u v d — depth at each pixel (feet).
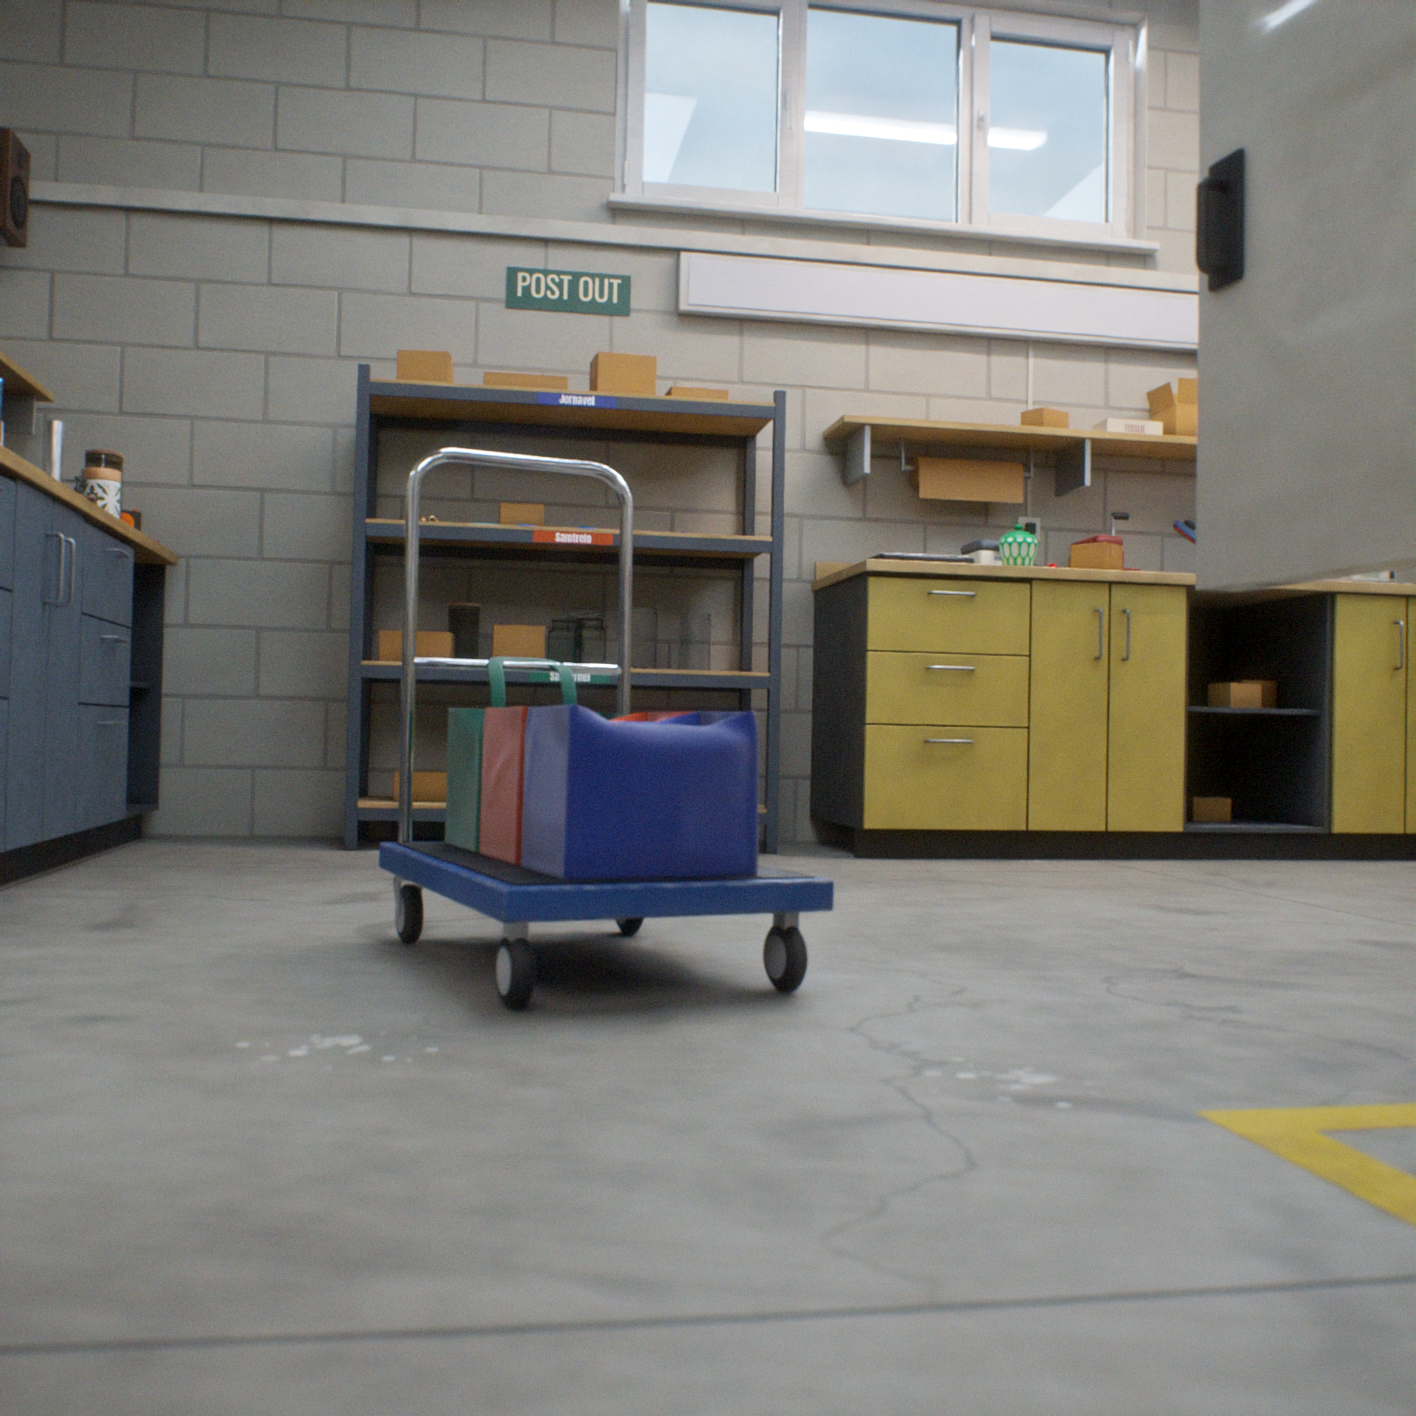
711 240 15.904
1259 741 16.144
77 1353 2.643
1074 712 14.341
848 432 15.819
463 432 15.466
